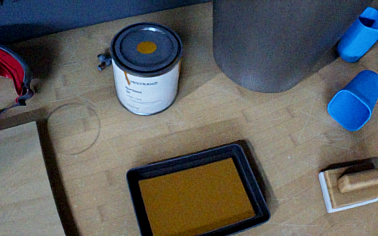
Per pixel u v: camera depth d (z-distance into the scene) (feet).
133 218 1.050
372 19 1.714
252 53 1.354
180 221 1.036
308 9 1.084
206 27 1.834
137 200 1.094
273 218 1.116
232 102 1.491
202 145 1.312
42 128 1.239
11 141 1.116
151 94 1.255
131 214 1.060
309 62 1.366
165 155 1.256
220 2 1.335
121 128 1.311
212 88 1.533
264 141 1.364
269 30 1.218
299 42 1.225
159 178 1.144
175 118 1.387
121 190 1.120
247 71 1.454
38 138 1.155
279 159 1.308
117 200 1.089
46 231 0.902
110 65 1.540
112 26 1.733
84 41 1.625
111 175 1.156
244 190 1.154
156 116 1.380
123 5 1.712
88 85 1.437
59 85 1.409
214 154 1.271
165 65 1.193
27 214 0.927
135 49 1.239
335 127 1.460
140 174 1.170
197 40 1.749
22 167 1.052
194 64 1.624
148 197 1.084
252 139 1.364
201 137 1.339
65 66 1.492
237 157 1.281
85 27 1.698
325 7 1.065
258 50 1.323
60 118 1.290
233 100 1.500
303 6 1.079
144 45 1.260
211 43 1.748
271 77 1.434
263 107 1.494
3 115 1.237
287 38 1.217
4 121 1.218
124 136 1.287
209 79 1.570
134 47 1.246
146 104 1.306
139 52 1.231
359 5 1.080
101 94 1.415
